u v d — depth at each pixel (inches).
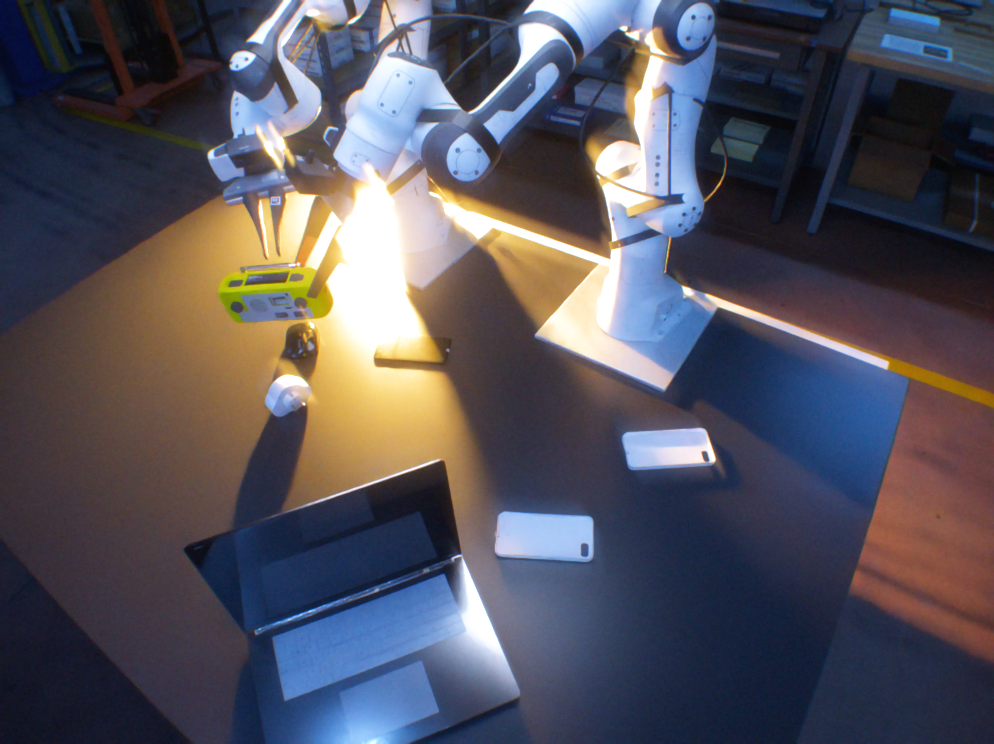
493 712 35.20
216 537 31.82
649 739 33.82
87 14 196.88
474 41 167.41
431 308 59.49
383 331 57.55
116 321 60.16
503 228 68.34
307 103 44.39
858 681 64.12
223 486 46.48
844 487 44.42
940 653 65.37
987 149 124.63
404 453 48.08
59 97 181.57
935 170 121.61
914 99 129.65
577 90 142.52
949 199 109.63
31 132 171.38
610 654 37.22
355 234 36.75
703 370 52.85
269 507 45.13
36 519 44.75
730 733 33.77
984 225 104.44
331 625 38.37
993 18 108.96
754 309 105.52
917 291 107.65
